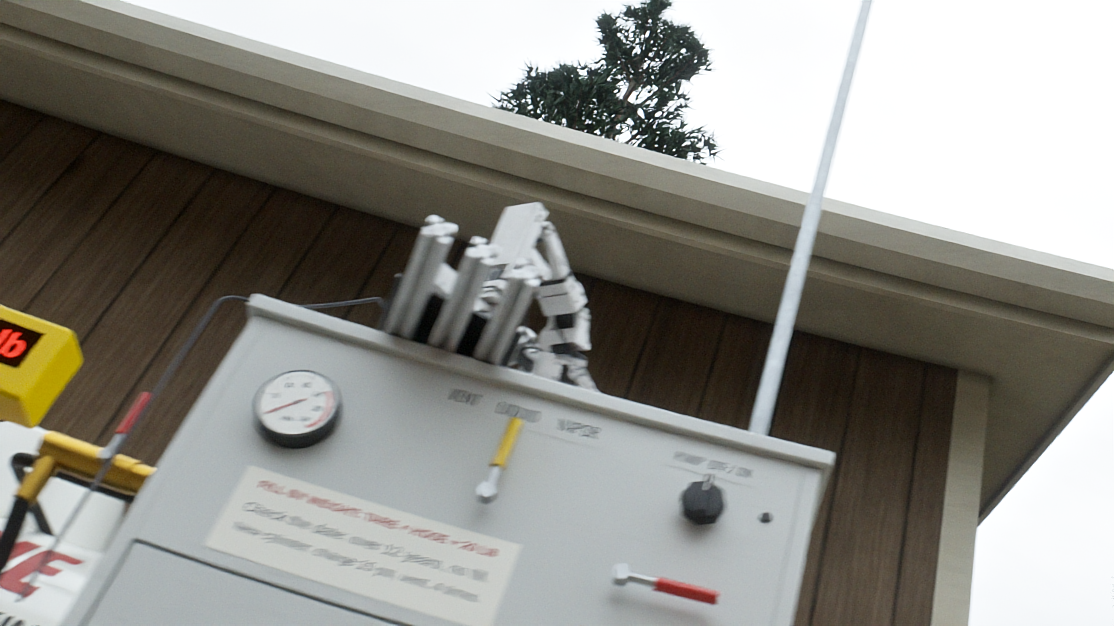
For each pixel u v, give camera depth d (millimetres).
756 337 3570
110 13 3114
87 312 2951
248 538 1111
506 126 3225
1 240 3024
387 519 1175
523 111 20082
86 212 3191
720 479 1331
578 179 3248
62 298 2956
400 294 1303
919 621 2982
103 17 3107
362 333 1330
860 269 3343
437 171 3201
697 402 3332
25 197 3158
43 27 3110
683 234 3268
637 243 3365
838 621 2925
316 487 1177
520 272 1278
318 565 1114
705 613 1199
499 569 1171
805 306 3502
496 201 3313
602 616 1165
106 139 3414
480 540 1190
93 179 3286
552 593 1168
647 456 1328
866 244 3298
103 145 3393
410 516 1186
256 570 1089
